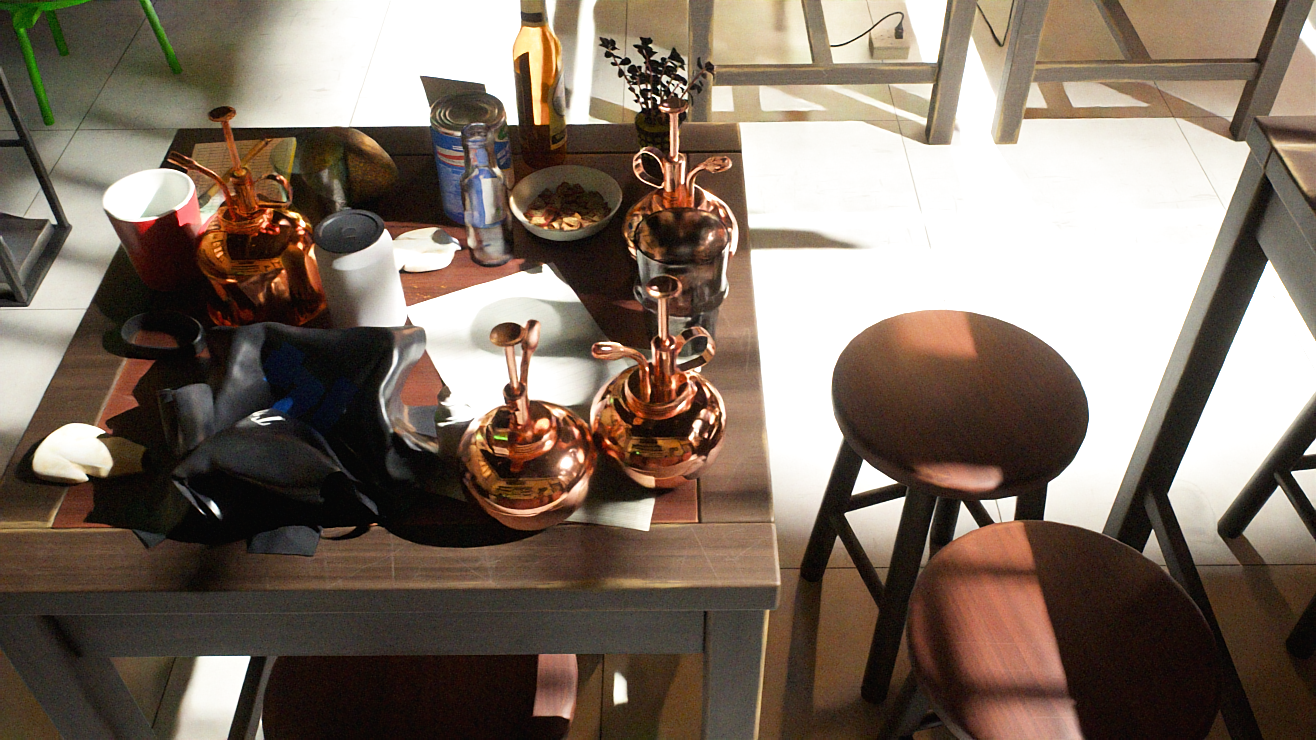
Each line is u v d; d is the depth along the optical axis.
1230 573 1.782
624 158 1.288
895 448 1.362
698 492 0.957
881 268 2.294
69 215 2.450
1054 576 1.234
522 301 1.124
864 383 1.437
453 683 1.156
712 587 0.894
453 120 1.147
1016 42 2.416
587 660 1.692
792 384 2.076
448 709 1.136
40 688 1.003
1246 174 1.359
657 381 0.922
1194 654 1.167
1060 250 2.325
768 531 0.927
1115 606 1.207
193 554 0.919
